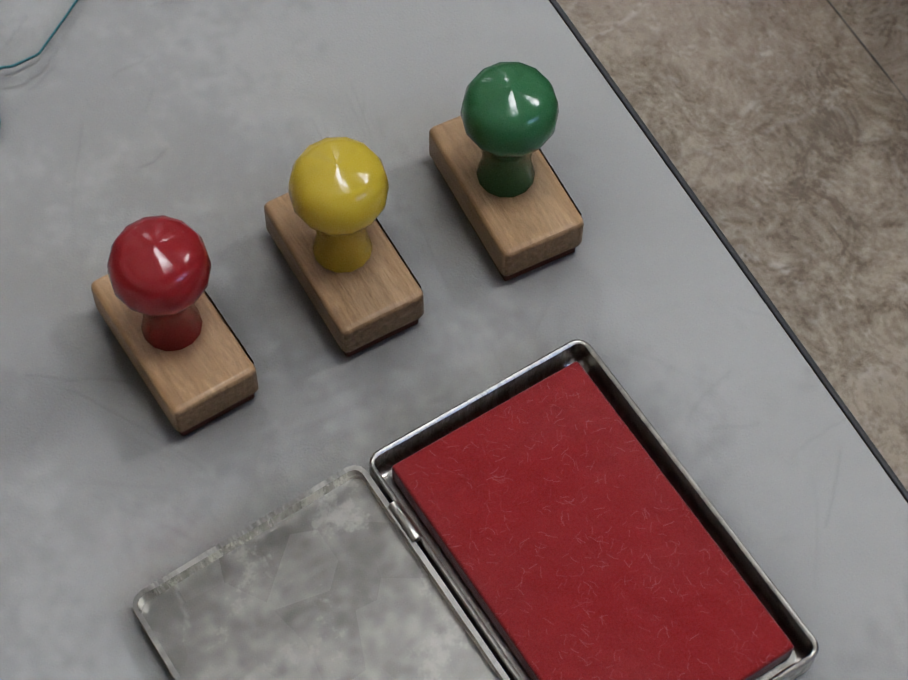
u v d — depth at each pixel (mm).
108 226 570
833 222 1521
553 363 545
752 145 1553
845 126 1562
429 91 594
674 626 506
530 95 526
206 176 579
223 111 590
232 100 592
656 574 513
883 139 1557
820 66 1589
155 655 510
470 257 567
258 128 587
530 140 527
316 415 543
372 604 513
